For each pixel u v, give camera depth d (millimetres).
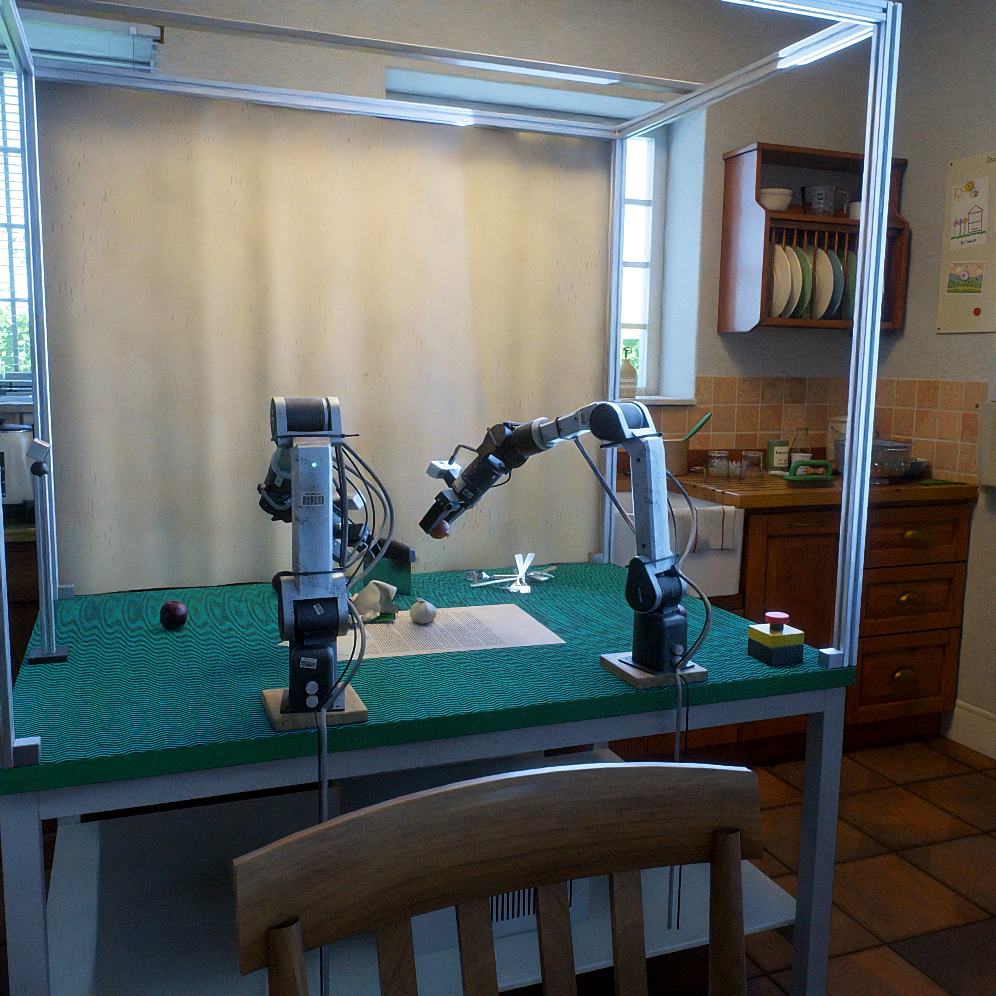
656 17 3130
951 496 3058
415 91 3089
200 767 1279
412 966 721
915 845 2511
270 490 1570
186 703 1429
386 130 2171
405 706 1431
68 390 2007
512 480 2398
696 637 1818
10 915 1228
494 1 2936
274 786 1329
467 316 2302
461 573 2336
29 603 2288
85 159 1965
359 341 2223
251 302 2125
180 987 1536
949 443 3202
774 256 3173
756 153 3120
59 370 1999
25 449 2415
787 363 3489
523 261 2337
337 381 2210
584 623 1904
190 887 1826
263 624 1860
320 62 2779
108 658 1636
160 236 2041
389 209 2196
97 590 2078
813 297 3233
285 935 658
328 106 2081
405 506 2297
